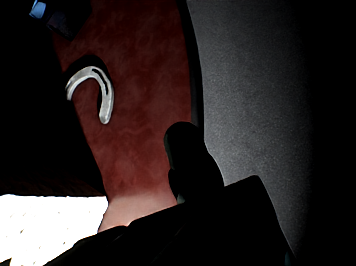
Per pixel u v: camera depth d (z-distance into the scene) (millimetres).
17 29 684
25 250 324
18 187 317
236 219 71
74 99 532
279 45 919
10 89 641
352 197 744
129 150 454
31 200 315
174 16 468
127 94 477
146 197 425
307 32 886
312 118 834
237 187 113
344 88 807
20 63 643
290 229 800
